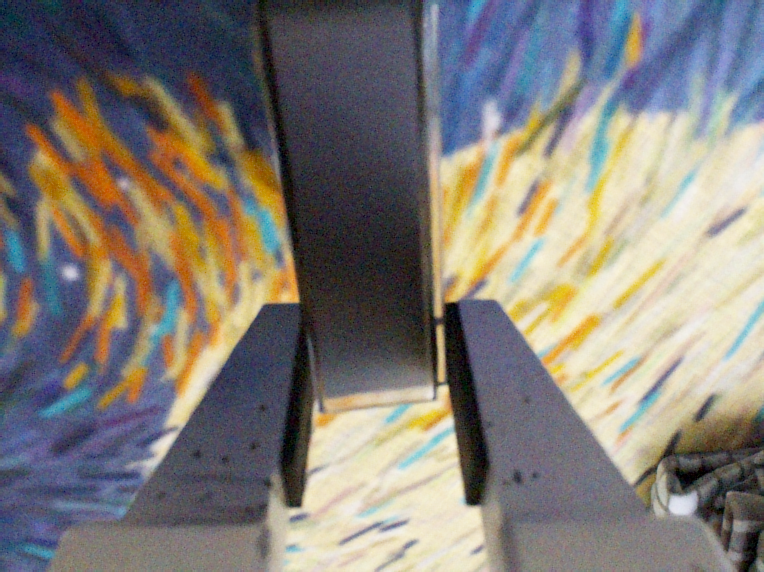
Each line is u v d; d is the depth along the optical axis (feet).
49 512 0.712
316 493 0.734
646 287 0.631
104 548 0.189
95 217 0.545
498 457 0.222
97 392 0.637
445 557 0.811
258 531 0.193
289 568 0.796
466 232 0.583
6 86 0.487
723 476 0.698
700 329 0.663
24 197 0.531
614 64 0.518
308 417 0.271
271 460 0.224
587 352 0.665
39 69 0.483
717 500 0.702
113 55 0.482
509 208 0.575
